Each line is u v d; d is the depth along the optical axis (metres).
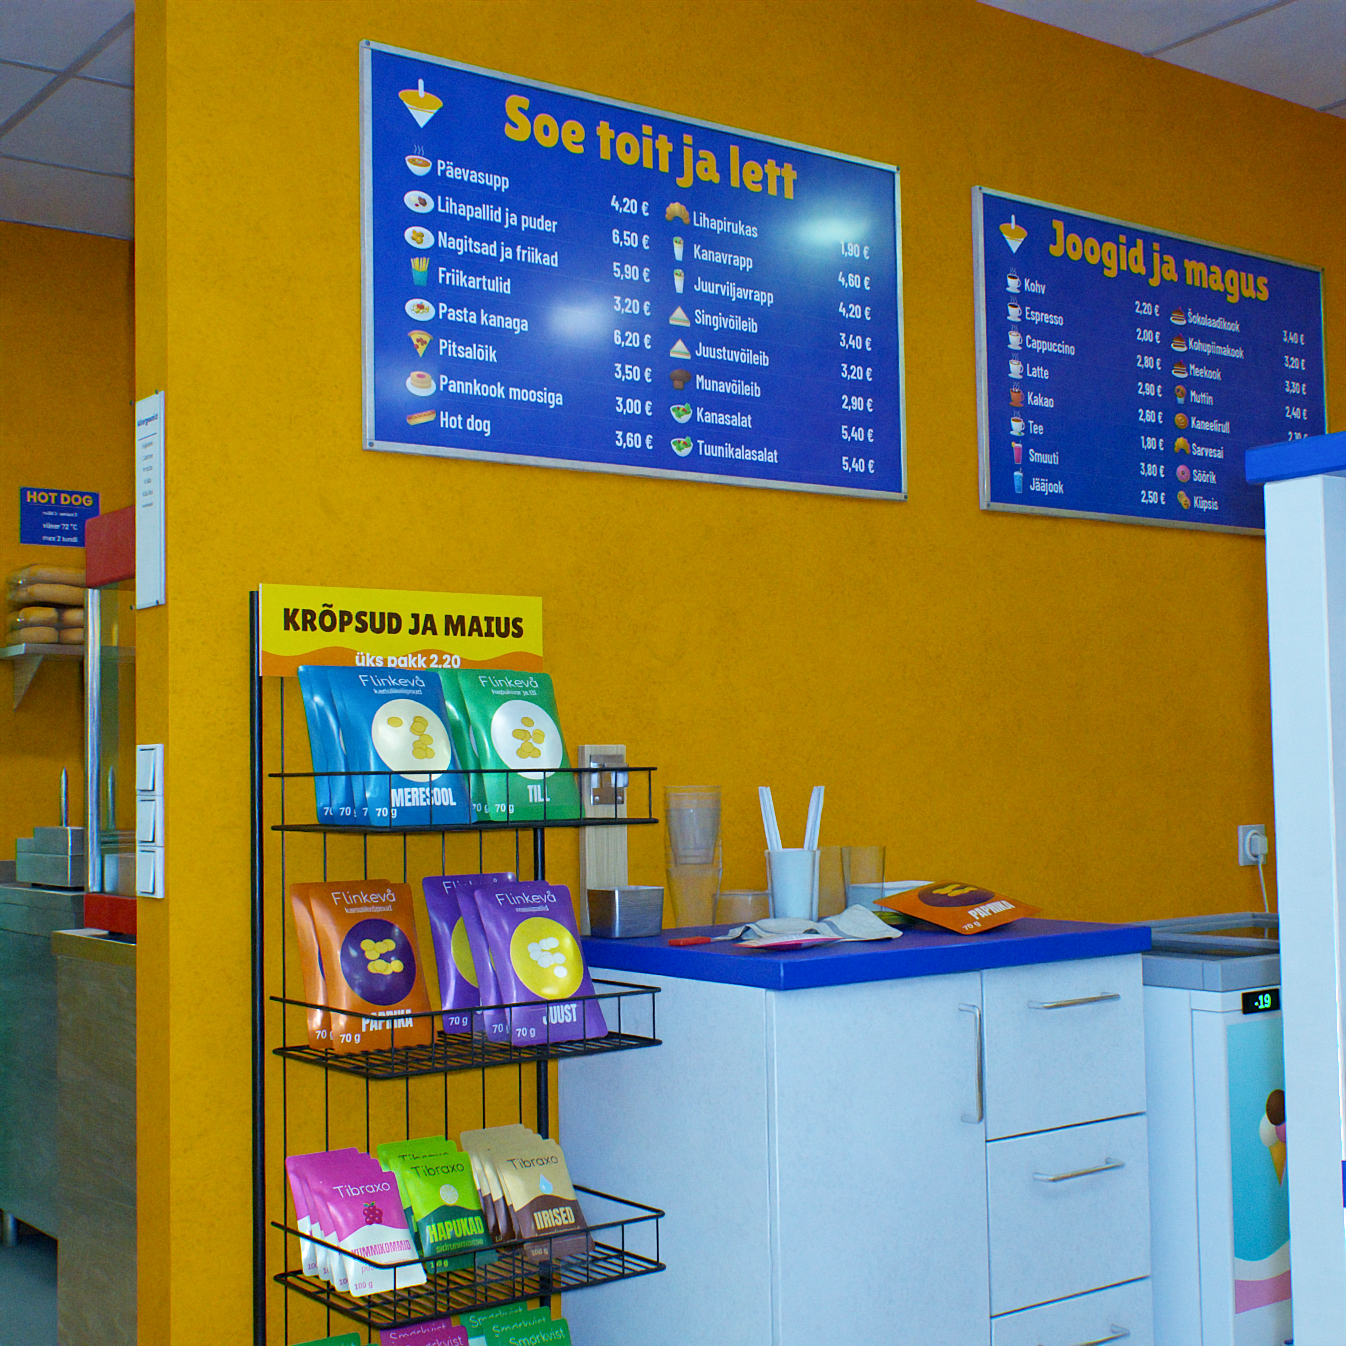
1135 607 3.891
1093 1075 2.957
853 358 3.446
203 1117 2.658
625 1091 2.856
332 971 2.655
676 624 3.194
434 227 2.941
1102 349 3.853
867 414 3.459
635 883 3.116
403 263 2.905
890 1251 2.689
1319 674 1.248
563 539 3.068
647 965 2.817
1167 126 4.036
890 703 3.473
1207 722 4.009
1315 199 4.338
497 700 2.782
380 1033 2.660
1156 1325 3.056
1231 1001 2.984
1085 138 3.877
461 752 2.781
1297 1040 1.256
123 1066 3.052
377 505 2.871
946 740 3.553
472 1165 2.851
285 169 2.811
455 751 2.649
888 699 3.471
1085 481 3.801
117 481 5.182
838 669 3.403
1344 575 1.260
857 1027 2.675
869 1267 2.664
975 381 3.650
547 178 3.071
